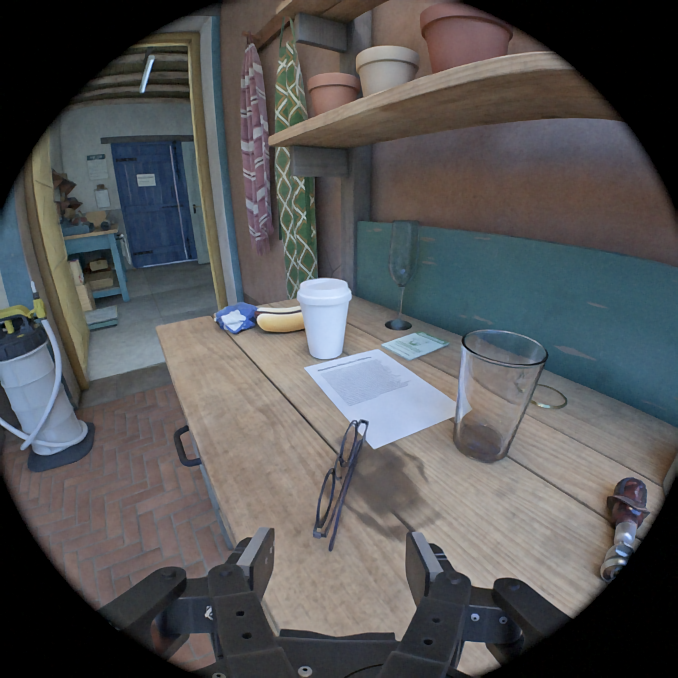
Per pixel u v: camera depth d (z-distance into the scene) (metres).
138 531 1.035
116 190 4.950
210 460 0.332
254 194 1.301
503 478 0.303
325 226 1.061
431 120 0.464
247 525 0.262
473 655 0.166
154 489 1.215
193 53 1.562
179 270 5.256
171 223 5.671
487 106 0.370
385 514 0.272
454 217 0.650
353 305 0.814
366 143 0.685
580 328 0.452
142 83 3.186
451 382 0.470
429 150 0.653
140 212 5.306
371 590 0.213
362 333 0.644
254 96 1.093
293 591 0.212
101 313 2.976
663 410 0.370
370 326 0.679
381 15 0.630
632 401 0.407
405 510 0.275
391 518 0.268
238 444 0.355
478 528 0.255
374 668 0.061
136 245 5.458
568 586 0.198
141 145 4.923
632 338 0.393
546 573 0.212
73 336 1.829
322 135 0.592
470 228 0.626
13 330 1.141
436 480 0.305
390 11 0.606
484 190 0.578
